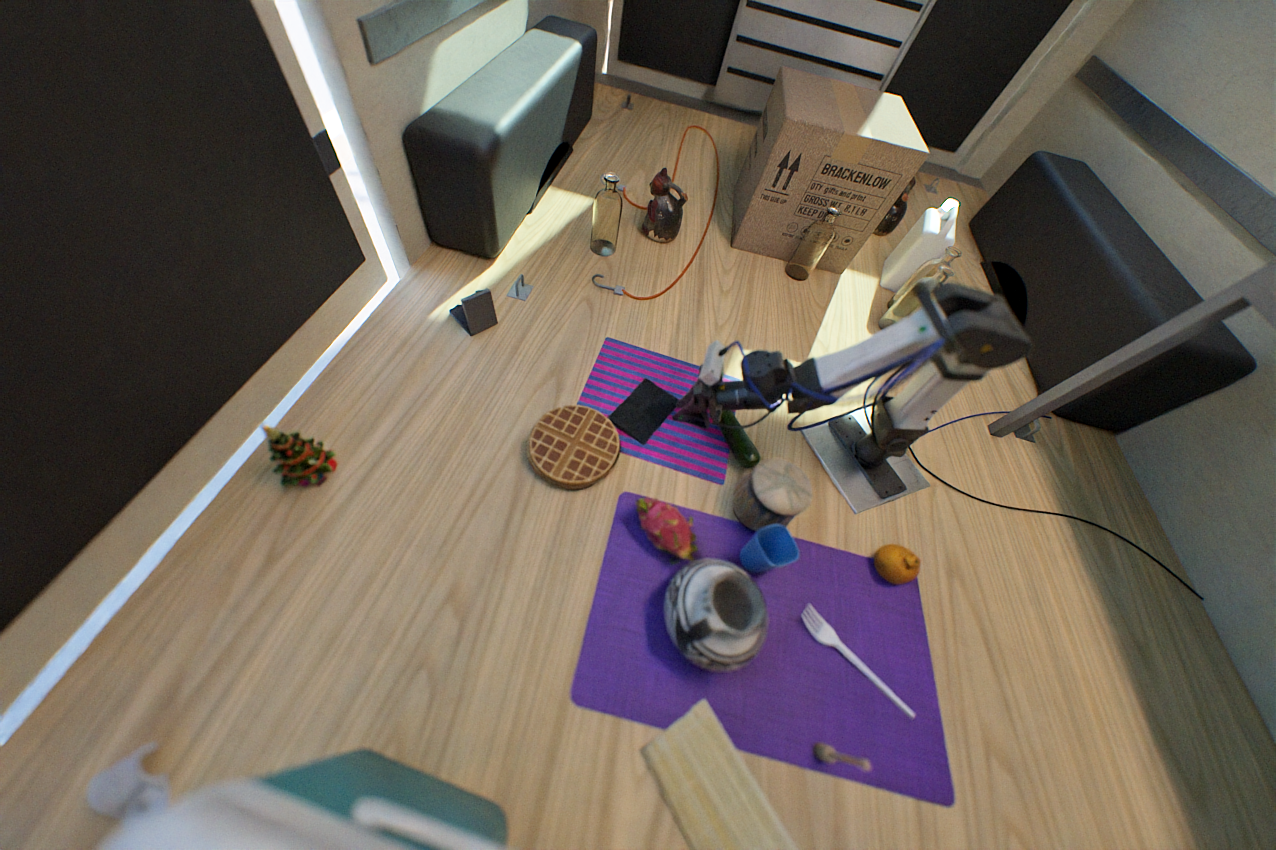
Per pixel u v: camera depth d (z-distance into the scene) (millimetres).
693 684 634
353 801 372
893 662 694
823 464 885
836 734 626
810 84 1125
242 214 641
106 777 472
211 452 712
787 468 721
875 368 638
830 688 659
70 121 441
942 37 1544
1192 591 853
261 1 596
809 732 622
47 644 559
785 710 633
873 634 714
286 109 662
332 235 821
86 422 525
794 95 1061
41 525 510
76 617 584
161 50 496
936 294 580
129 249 519
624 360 965
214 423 703
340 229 836
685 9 1641
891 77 1585
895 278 1240
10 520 481
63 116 435
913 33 1479
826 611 723
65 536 536
